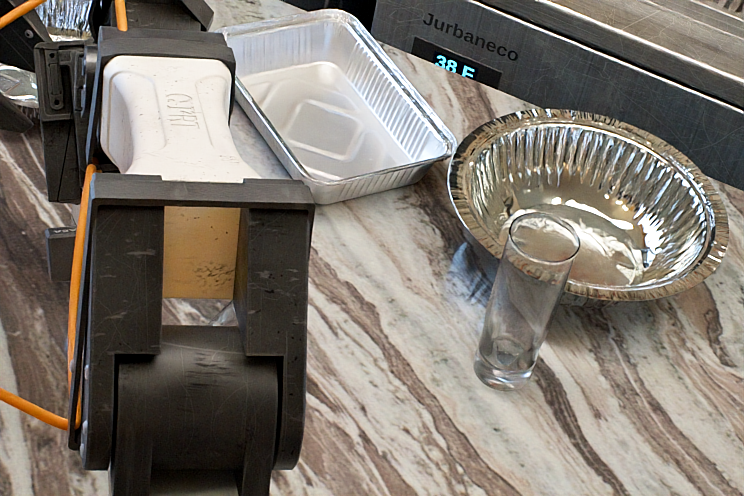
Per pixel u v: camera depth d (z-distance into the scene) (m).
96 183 0.703
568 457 1.240
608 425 1.270
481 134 1.404
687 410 1.295
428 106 1.448
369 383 1.261
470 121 1.515
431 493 1.194
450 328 1.318
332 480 1.187
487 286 1.360
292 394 0.713
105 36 0.900
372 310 1.318
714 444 1.274
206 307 1.291
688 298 1.389
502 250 1.302
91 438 0.699
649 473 1.241
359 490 1.185
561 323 1.343
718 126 1.658
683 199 1.408
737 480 1.251
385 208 1.409
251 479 0.722
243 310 0.719
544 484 1.217
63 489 1.143
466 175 1.365
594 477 1.230
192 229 0.737
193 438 0.708
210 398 0.706
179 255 0.741
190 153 0.758
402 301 1.331
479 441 1.237
